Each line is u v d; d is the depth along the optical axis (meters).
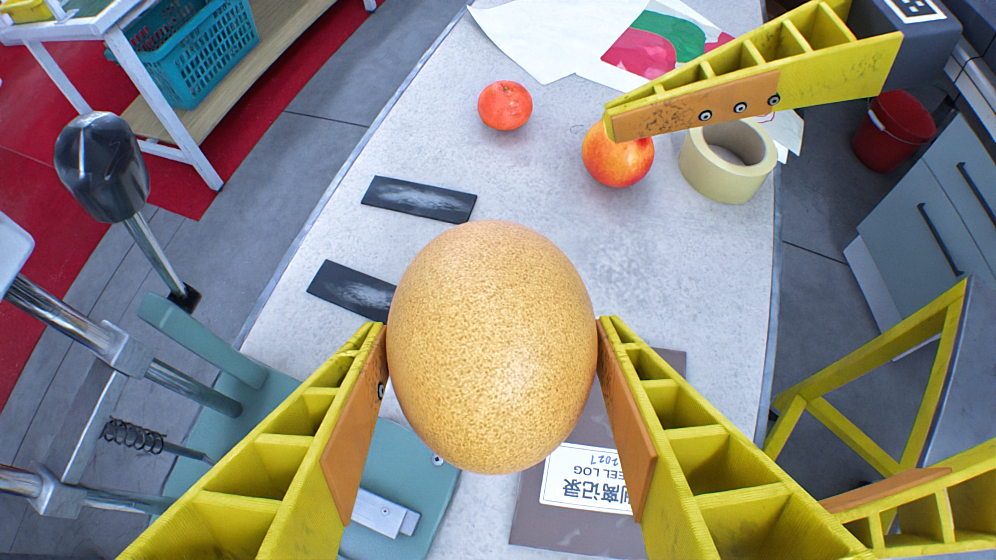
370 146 0.532
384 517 0.321
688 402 0.068
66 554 0.921
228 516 0.050
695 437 0.059
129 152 0.114
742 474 0.056
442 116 0.550
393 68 1.787
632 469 0.066
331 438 0.063
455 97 0.567
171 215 1.485
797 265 1.279
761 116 0.537
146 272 1.372
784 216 1.368
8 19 2.345
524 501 0.337
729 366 0.387
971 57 0.074
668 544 0.051
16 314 1.315
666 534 0.052
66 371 1.202
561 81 0.575
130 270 1.380
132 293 1.335
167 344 1.242
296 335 0.421
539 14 0.655
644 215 0.469
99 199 0.114
